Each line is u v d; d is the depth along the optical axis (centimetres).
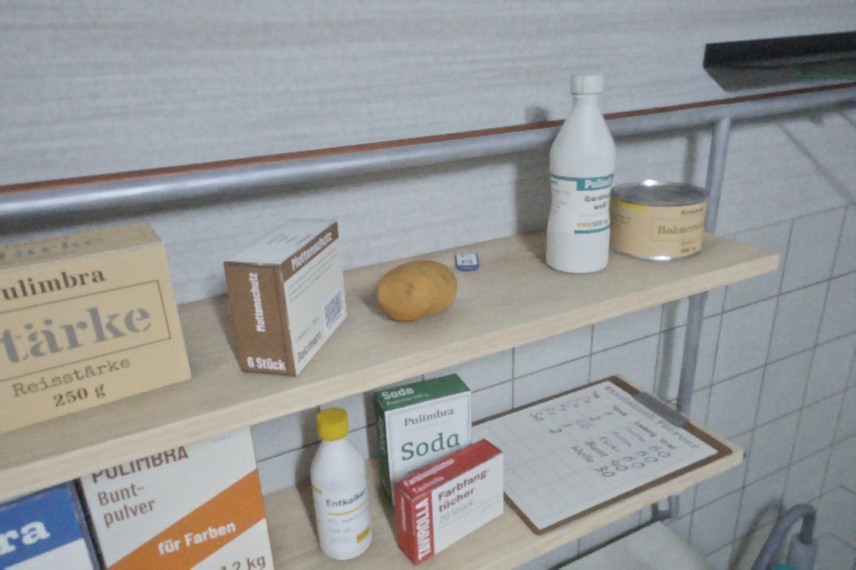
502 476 73.4
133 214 62.8
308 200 70.6
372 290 68.8
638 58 85.6
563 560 115.1
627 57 84.7
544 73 79.5
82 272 45.6
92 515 58.3
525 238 83.5
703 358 114.8
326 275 56.8
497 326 59.3
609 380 102.1
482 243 82.3
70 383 47.5
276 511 77.6
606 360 102.8
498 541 71.6
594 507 75.6
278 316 49.9
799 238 116.1
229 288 50.0
